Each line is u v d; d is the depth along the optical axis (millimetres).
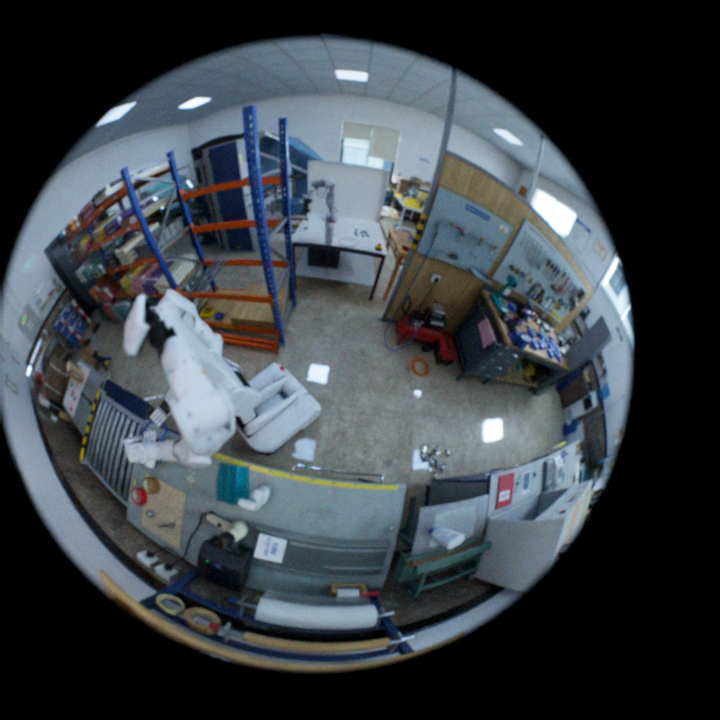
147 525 485
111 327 2156
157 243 1112
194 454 481
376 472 1376
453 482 953
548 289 964
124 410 835
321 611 226
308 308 2293
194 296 1563
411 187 2947
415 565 380
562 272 687
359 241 1895
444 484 1038
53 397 802
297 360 1920
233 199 2127
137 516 498
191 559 443
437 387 1783
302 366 1887
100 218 1728
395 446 1489
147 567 224
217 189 1092
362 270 2390
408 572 395
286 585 436
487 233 953
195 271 1738
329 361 1922
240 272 2699
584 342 664
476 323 1604
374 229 2136
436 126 1809
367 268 2424
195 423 343
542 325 1211
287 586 432
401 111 1773
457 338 1921
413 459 1418
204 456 493
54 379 853
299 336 2073
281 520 641
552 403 1533
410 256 1437
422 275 1567
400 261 1859
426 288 1679
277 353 1951
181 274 1604
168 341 400
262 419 1143
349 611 221
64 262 1227
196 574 339
